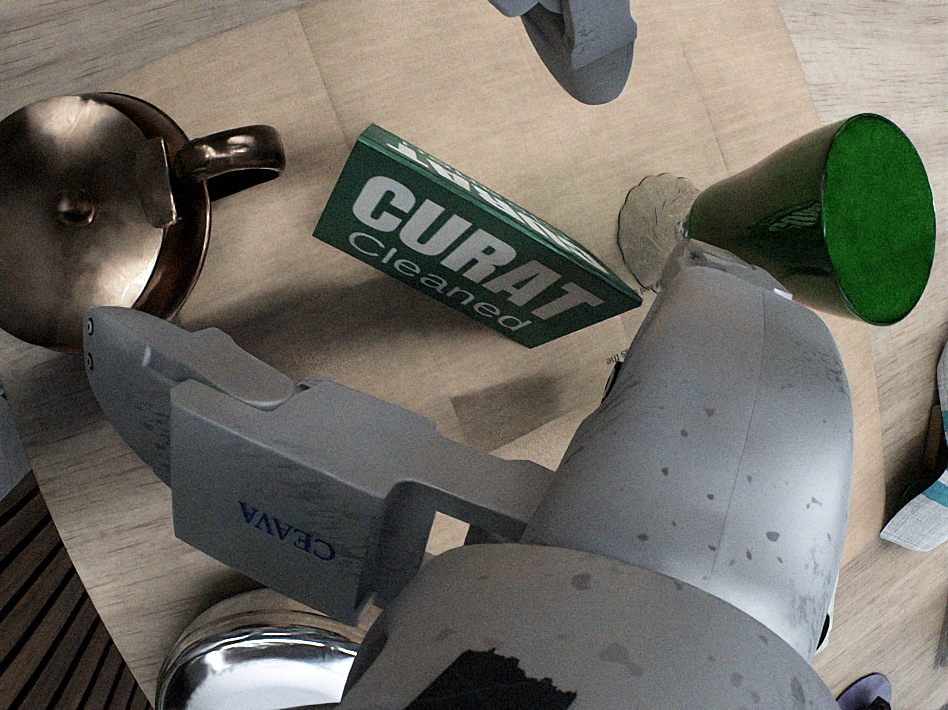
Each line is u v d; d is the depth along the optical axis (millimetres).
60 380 193
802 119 272
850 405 67
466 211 164
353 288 219
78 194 129
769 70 262
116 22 181
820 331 85
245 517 76
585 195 240
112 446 202
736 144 260
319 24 201
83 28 177
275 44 197
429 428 86
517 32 223
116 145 140
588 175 240
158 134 151
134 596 210
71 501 199
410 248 195
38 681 583
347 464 73
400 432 83
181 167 131
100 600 206
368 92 210
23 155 134
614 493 57
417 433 84
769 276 141
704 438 61
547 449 250
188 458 76
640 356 77
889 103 299
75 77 179
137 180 142
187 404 74
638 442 62
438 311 229
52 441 195
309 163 208
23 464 372
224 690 173
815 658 341
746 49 256
